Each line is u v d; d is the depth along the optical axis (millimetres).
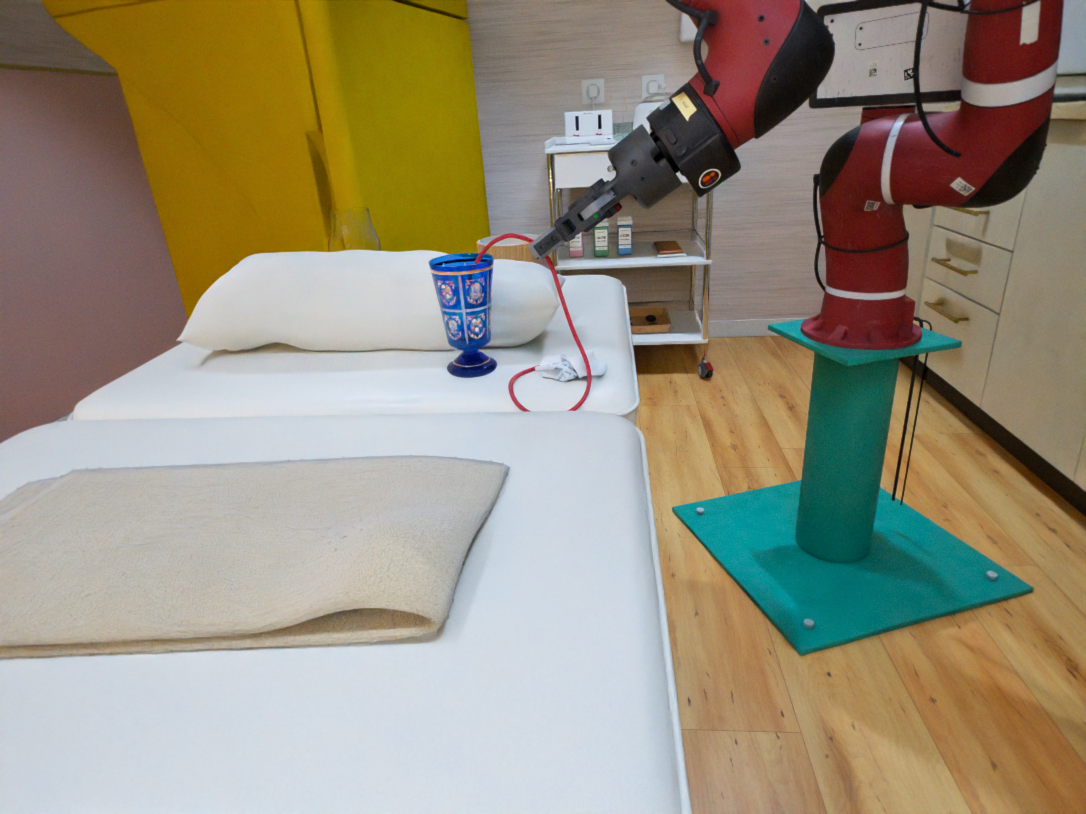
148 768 345
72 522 526
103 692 391
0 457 695
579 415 713
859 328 1241
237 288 908
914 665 1182
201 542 488
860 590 1348
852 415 1303
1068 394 1511
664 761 341
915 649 1215
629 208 2714
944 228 2063
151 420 768
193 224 1664
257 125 1498
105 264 2481
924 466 1801
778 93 650
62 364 2278
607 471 599
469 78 2056
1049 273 1568
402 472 570
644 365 2623
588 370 779
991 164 967
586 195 733
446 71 1900
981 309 1854
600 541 502
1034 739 1037
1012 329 1714
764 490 1712
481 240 1075
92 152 2431
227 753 349
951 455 1847
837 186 1142
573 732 349
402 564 420
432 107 1825
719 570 1450
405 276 887
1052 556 1432
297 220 1563
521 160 2677
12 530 520
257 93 1470
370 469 578
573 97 2574
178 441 705
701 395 2322
